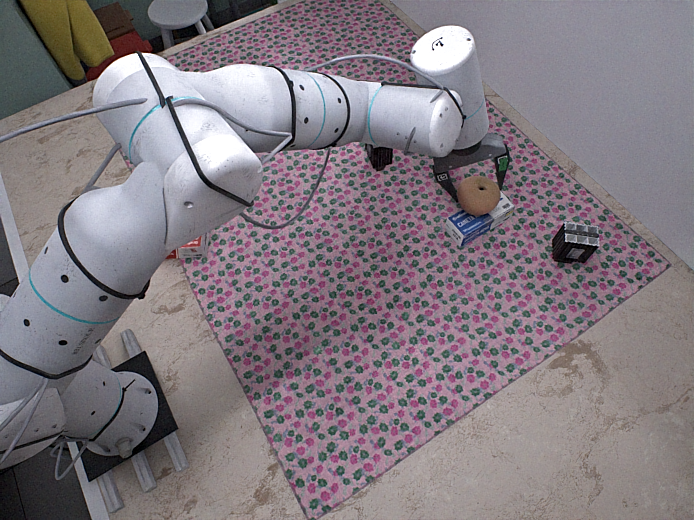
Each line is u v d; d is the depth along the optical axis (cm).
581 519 80.3
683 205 96.8
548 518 80.6
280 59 140.9
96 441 80.5
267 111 51.9
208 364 96.3
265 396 92.6
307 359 96.0
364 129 73.3
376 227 110.7
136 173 43.4
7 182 121.9
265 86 51.6
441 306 100.5
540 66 112.2
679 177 94.4
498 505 82.0
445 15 133.1
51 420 53.1
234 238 110.5
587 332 96.6
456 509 81.9
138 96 43.5
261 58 141.4
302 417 90.5
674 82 85.7
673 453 84.7
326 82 61.2
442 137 68.1
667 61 84.9
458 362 94.6
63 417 55.2
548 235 108.0
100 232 42.5
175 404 92.5
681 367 92.3
